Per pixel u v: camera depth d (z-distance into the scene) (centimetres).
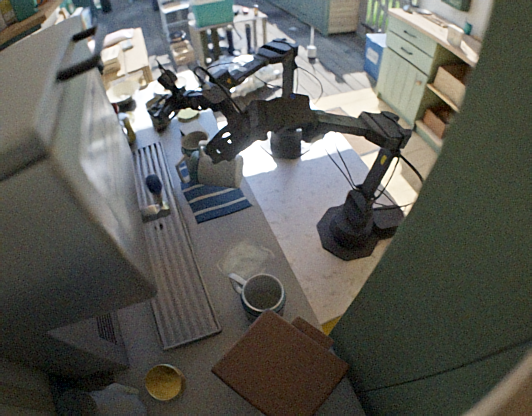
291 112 51.9
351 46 326.8
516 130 13.0
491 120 14.7
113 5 554.8
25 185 16.9
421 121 222.6
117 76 119.3
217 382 58.0
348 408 53.0
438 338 26.7
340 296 87.5
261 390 43.4
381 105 253.5
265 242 77.3
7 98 17.7
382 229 94.3
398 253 30.8
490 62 12.9
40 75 18.9
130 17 460.8
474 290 20.4
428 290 27.0
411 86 207.9
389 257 32.9
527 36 9.5
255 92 269.2
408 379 35.0
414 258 28.2
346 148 122.4
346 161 118.1
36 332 32.2
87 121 27.1
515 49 10.7
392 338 37.2
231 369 45.6
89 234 23.2
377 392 47.5
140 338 63.8
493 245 17.5
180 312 65.4
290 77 99.5
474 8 156.1
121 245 27.6
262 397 42.7
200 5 235.2
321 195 109.1
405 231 28.5
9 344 33.0
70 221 21.2
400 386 37.8
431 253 25.2
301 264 94.3
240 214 82.4
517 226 14.9
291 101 52.3
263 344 47.9
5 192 16.4
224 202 84.9
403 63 204.6
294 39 338.3
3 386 33.2
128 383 57.4
